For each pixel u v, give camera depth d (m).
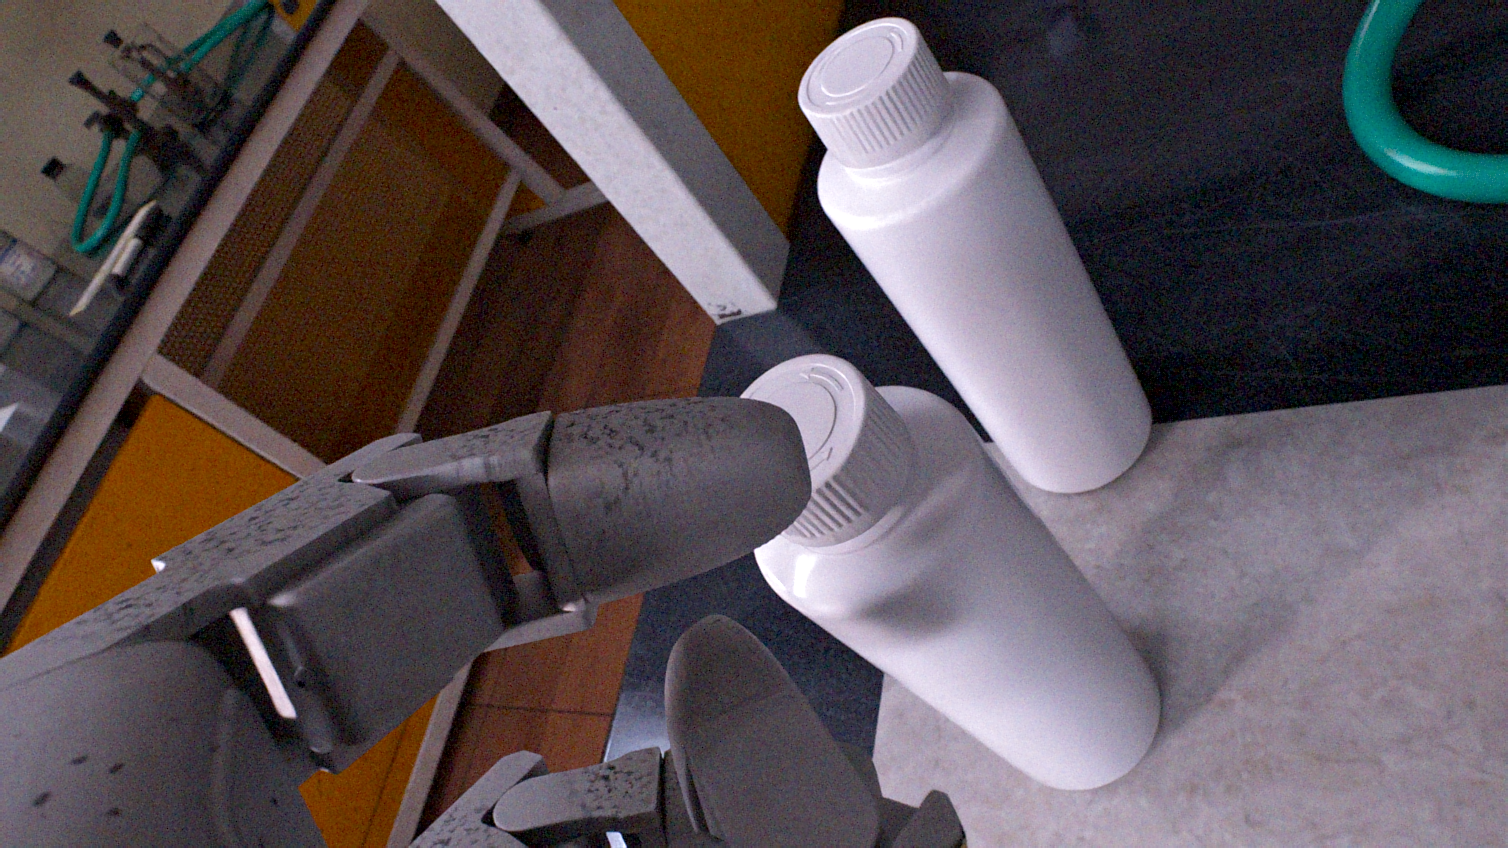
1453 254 0.287
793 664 0.342
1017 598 0.185
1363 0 0.354
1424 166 0.292
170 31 2.010
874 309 0.412
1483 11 0.323
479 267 2.019
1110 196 0.373
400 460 0.122
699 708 0.110
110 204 1.472
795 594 0.178
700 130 0.415
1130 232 0.358
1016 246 0.230
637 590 0.122
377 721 0.103
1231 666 0.262
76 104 1.840
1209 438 0.299
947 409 0.181
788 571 0.180
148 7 1.976
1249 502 0.282
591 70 0.360
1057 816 0.267
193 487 1.197
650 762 0.144
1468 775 0.221
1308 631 0.256
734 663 0.116
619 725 0.371
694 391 1.732
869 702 0.318
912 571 0.166
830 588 0.173
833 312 0.426
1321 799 0.235
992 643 0.187
